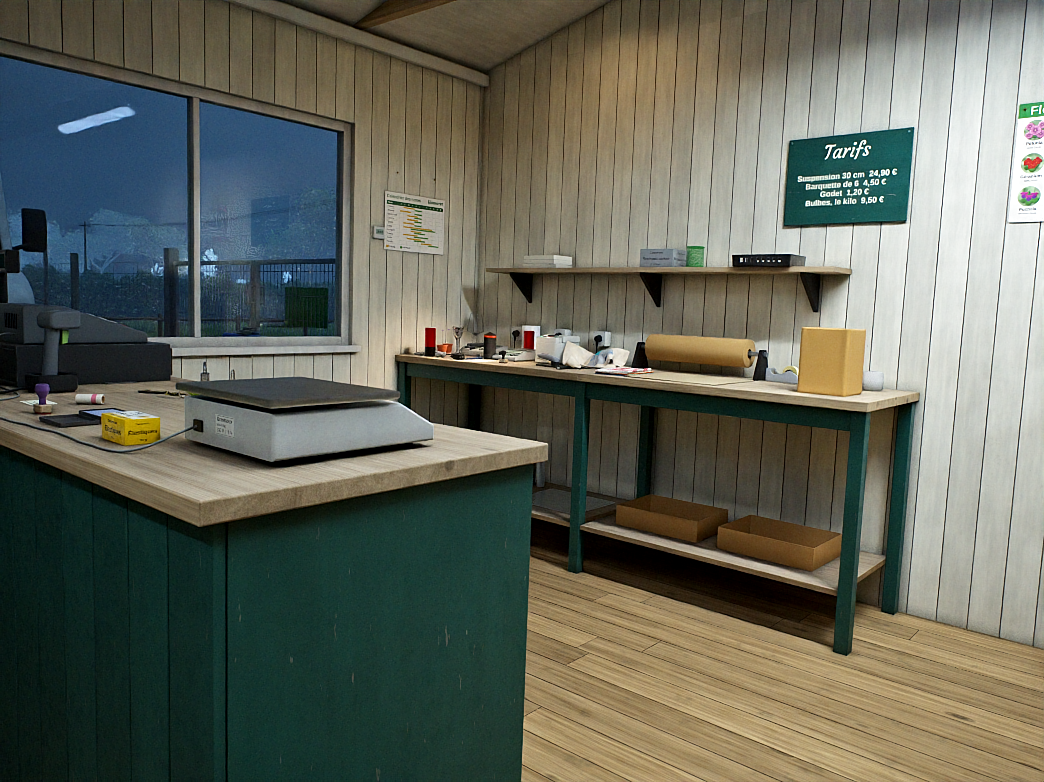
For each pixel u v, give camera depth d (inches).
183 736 44.87
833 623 122.71
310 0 142.88
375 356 165.20
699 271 139.91
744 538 126.45
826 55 131.59
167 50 127.80
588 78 162.59
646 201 155.29
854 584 110.57
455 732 56.90
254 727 44.37
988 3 116.22
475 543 56.62
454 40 164.49
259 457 48.43
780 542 122.54
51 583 57.06
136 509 47.26
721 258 145.68
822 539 130.07
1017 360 116.25
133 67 124.16
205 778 43.43
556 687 98.74
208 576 42.00
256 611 43.77
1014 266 115.87
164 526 45.01
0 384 84.81
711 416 148.69
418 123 168.01
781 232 138.12
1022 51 114.22
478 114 180.89
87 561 52.54
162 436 57.46
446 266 177.86
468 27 160.14
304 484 44.46
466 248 182.00
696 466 151.28
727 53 142.81
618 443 162.61
